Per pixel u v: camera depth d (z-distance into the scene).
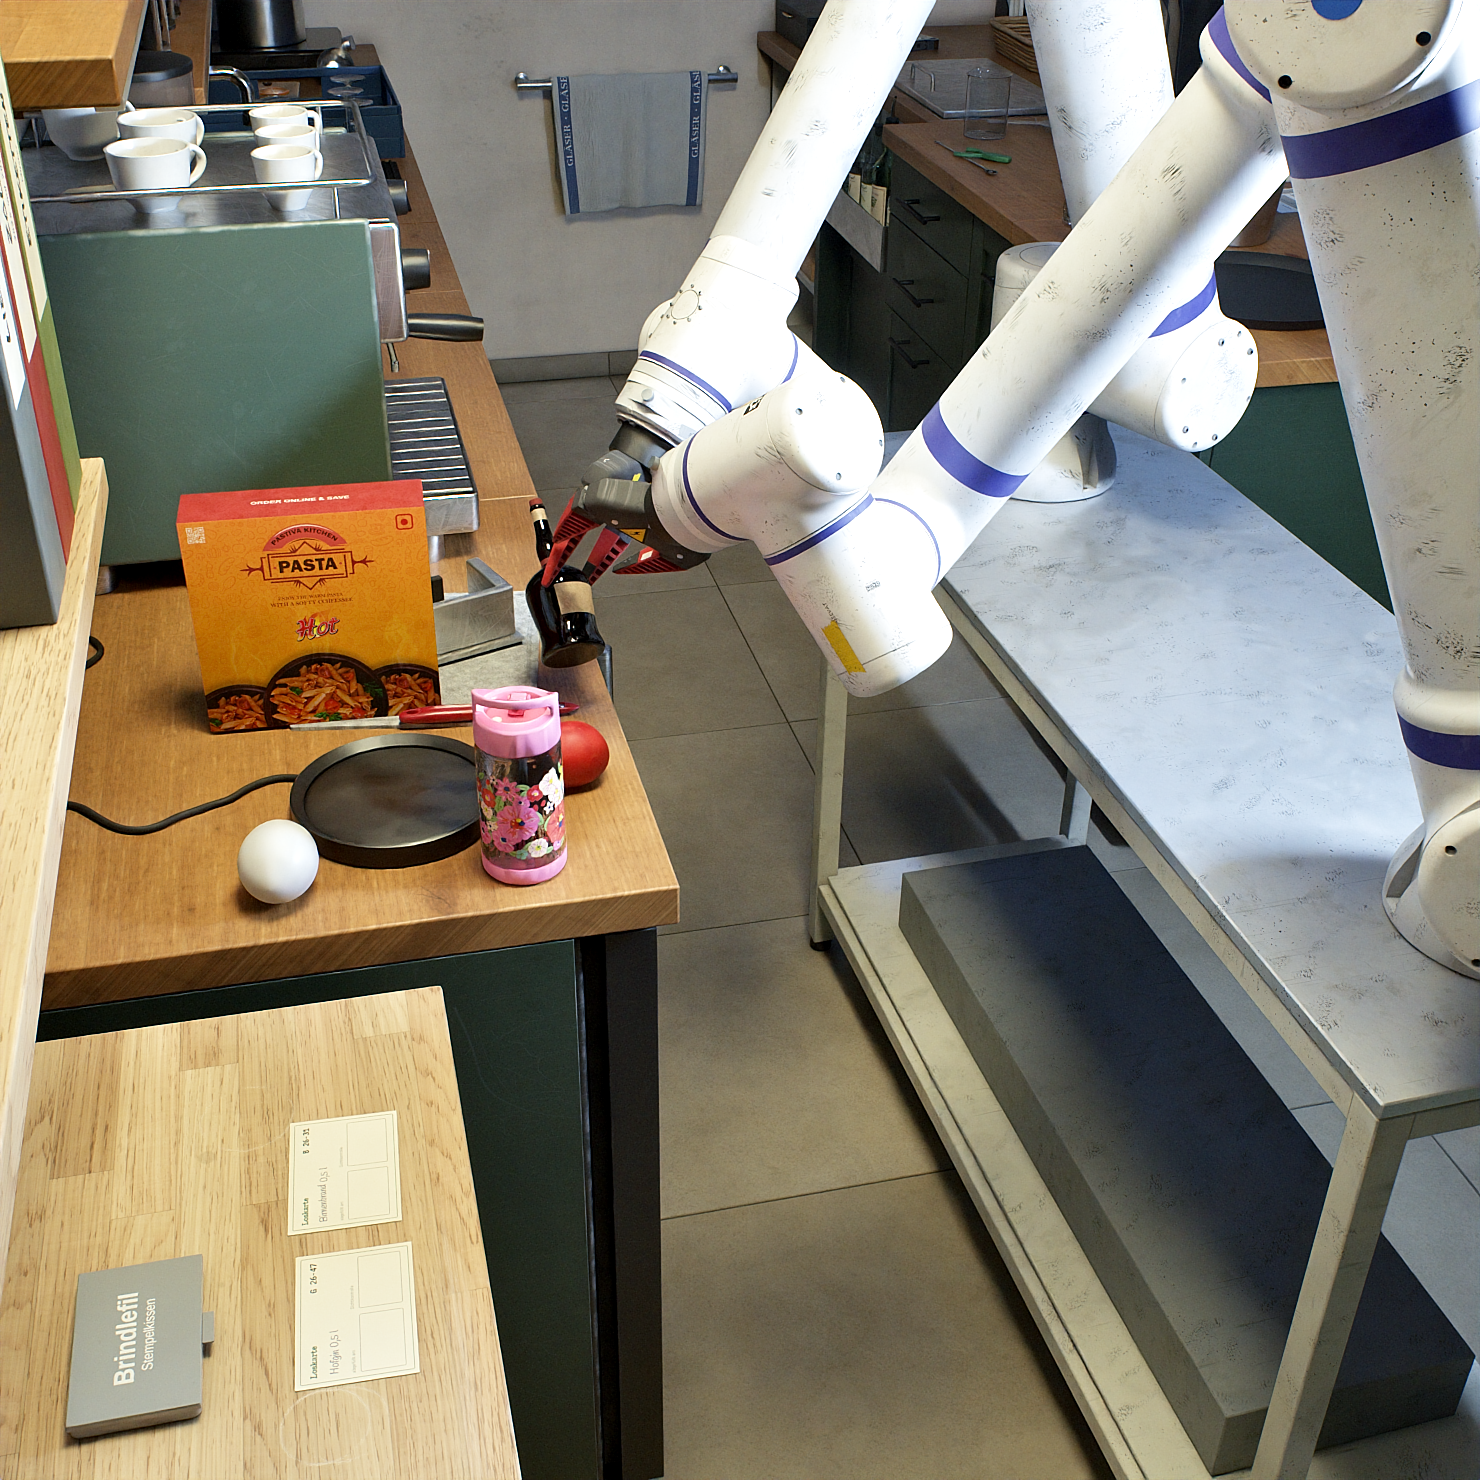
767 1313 2.230
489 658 1.767
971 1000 2.393
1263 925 1.502
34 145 1.974
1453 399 1.098
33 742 0.807
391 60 4.484
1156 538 2.151
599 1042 1.570
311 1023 1.336
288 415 1.808
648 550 1.604
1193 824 1.630
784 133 1.783
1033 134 3.714
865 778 3.284
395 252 1.761
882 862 2.803
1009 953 2.452
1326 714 1.801
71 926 1.399
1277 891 1.543
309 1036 1.323
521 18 4.506
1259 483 2.668
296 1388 1.056
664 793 3.232
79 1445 1.021
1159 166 1.268
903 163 3.731
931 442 1.454
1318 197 1.089
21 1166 1.207
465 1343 1.087
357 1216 1.172
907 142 3.639
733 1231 2.345
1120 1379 1.972
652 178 4.709
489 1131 1.547
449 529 1.932
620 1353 1.776
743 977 2.791
